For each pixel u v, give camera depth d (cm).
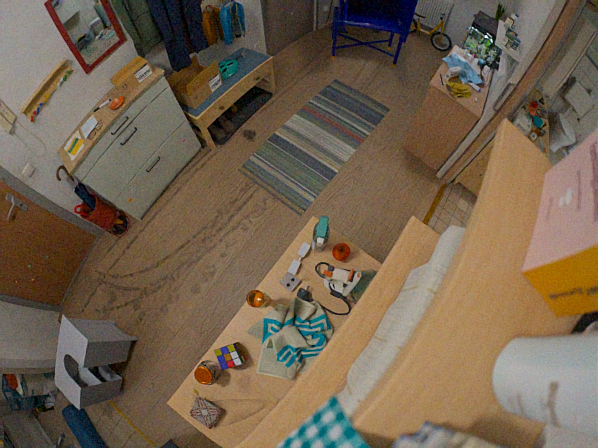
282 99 223.9
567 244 10.5
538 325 13.8
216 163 204.2
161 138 157.5
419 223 49.0
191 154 196.9
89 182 120.9
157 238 186.0
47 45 55.5
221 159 205.2
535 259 13.9
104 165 125.6
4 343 69.8
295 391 40.1
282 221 188.9
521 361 10.5
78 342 104.3
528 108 122.8
